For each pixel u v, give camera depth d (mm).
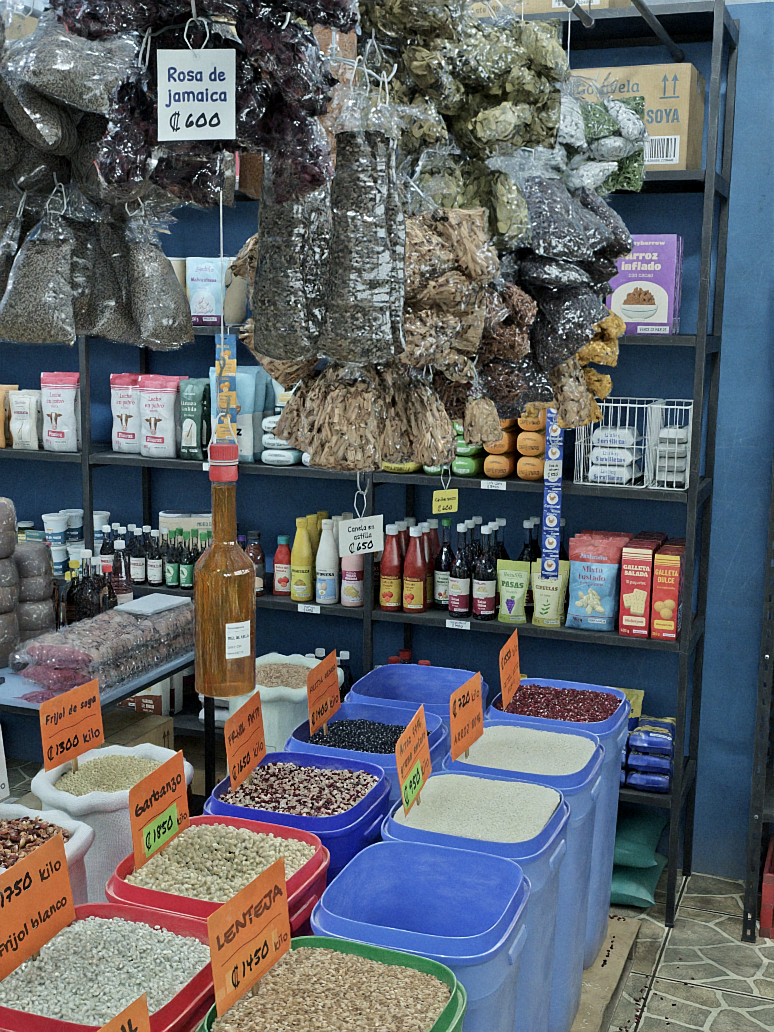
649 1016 3258
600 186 3139
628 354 3922
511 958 2118
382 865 2394
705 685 3997
